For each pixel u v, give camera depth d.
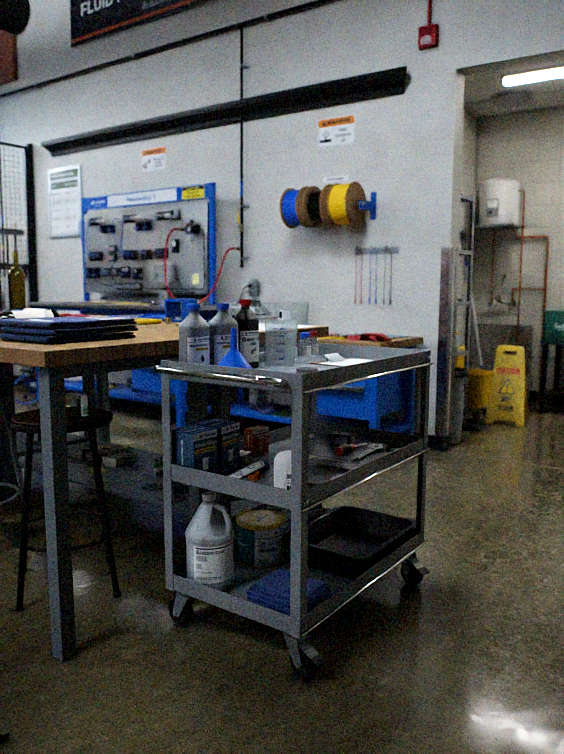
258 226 4.967
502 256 6.237
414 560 2.353
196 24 5.115
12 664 1.841
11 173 6.743
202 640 1.984
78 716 1.620
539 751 1.501
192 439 1.918
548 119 5.865
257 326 2.164
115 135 5.700
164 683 1.764
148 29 5.418
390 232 4.342
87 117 5.969
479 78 5.072
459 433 4.535
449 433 4.359
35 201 6.551
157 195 5.332
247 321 2.116
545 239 5.993
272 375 1.707
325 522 2.422
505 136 6.102
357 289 4.531
